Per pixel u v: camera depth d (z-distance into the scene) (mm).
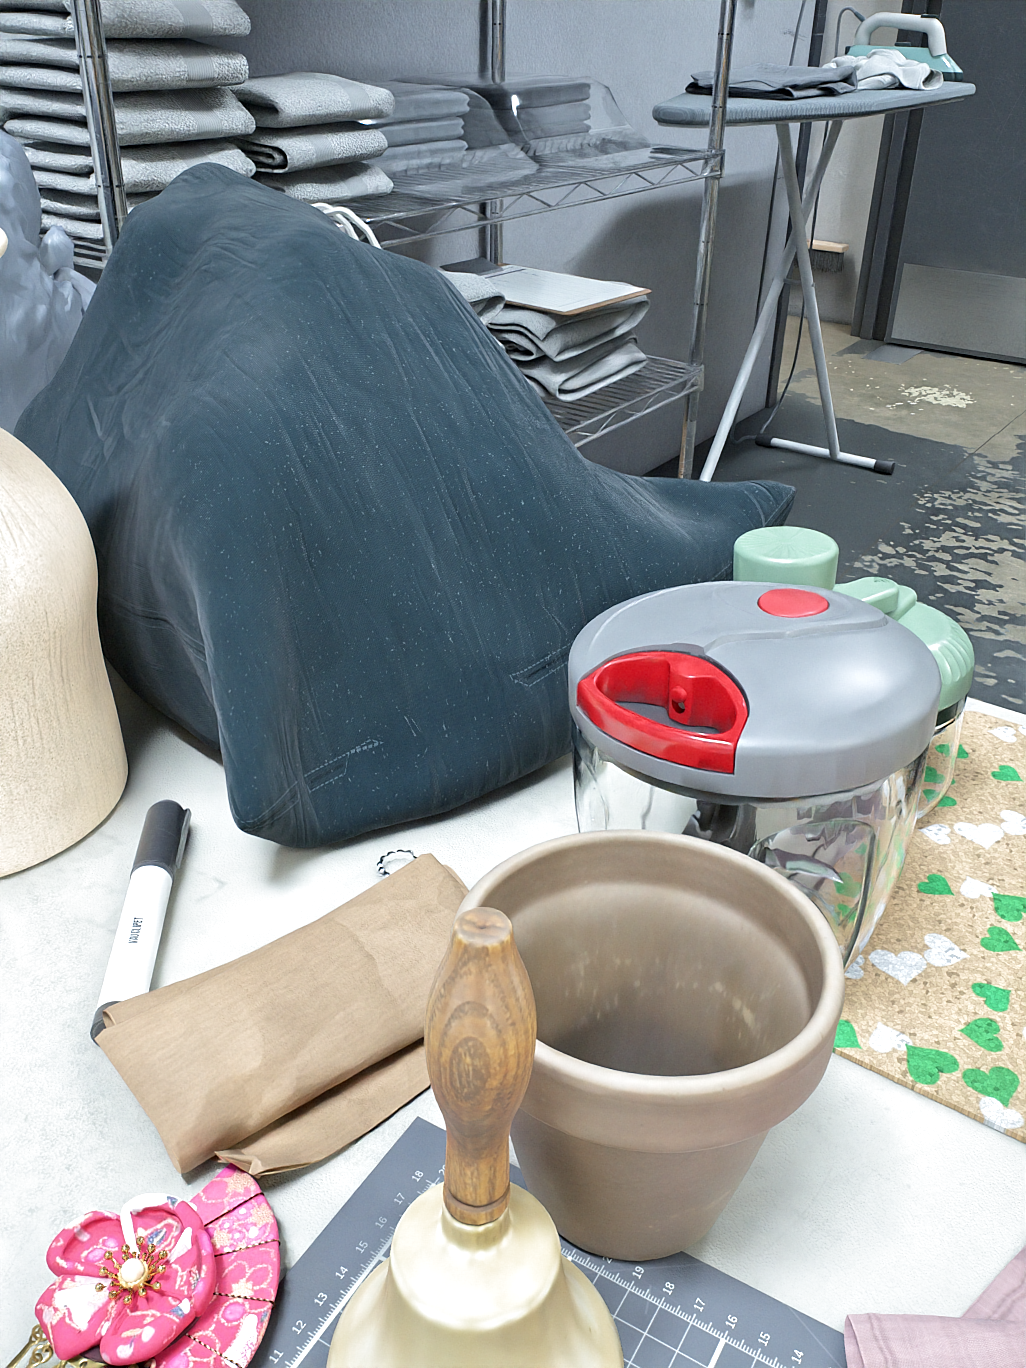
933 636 535
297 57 1791
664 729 389
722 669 406
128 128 1147
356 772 545
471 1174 293
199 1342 336
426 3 1975
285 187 1344
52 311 867
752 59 2922
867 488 3056
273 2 1727
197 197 670
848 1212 392
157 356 604
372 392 558
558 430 594
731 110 2117
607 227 2619
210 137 1231
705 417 3308
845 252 4448
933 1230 387
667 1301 361
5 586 476
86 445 648
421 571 548
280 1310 356
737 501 622
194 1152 390
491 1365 304
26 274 842
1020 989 477
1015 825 571
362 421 548
